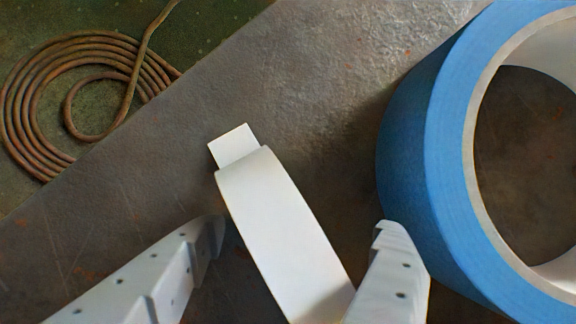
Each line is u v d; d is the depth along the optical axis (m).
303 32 0.162
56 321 0.079
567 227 0.163
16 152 1.011
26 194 1.017
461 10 0.166
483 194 0.162
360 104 0.161
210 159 0.156
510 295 0.111
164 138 0.156
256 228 0.097
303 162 0.158
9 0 1.045
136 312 0.082
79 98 1.040
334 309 0.096
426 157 0.112
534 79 0.166
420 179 0.115
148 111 0.156
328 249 0.095
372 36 0.163
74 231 0.152
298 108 0.159
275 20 0.161
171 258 0.097
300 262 0.094
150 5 1.066
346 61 0.162
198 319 0.152
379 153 0.154
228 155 0.153
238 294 0.154
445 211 0.111
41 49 1.032
